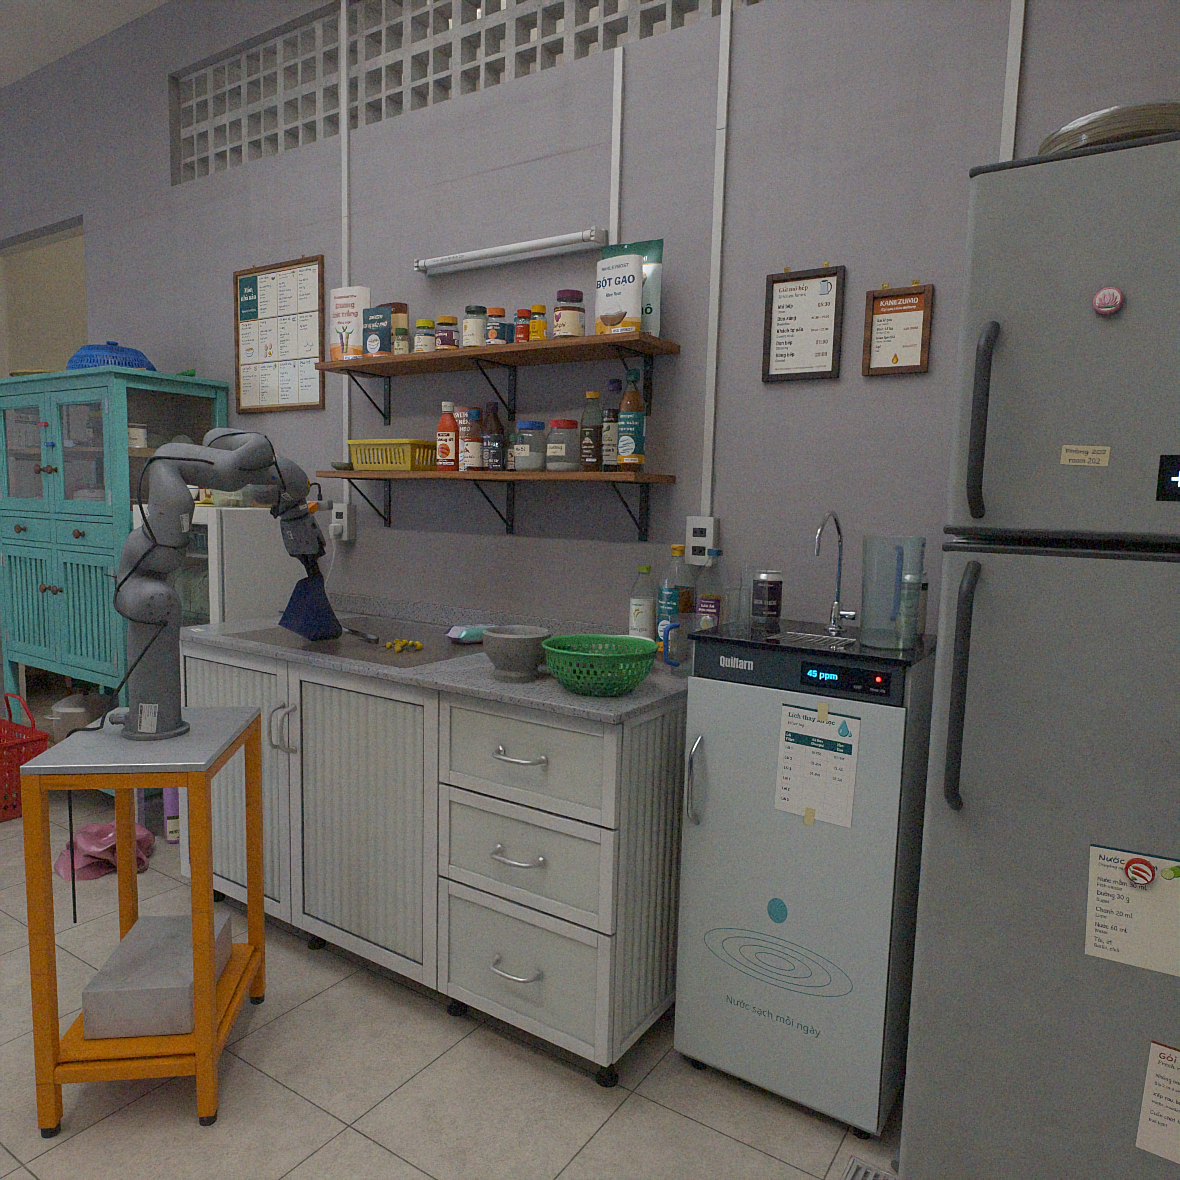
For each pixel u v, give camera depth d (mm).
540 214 2310
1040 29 1642
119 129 3375
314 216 2799
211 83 3100
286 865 2205
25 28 3348
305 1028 1937
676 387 2127
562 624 2352
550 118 2268
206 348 3176
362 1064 1820
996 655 1135
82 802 3283
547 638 1840
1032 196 1070
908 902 1653
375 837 2019
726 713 1690
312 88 2815
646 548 2210
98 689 5114
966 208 1737
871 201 1837
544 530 2385
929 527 1824
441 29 2543
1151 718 1045
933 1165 1234
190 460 1706
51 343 5067
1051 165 1057
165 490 1678
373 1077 1780
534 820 1739
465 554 2553
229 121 3063
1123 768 1065
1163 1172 1076
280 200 2884
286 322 2907
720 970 1743
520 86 2313
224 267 3079
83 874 2628
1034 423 1089
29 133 3760
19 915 2411
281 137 2916
